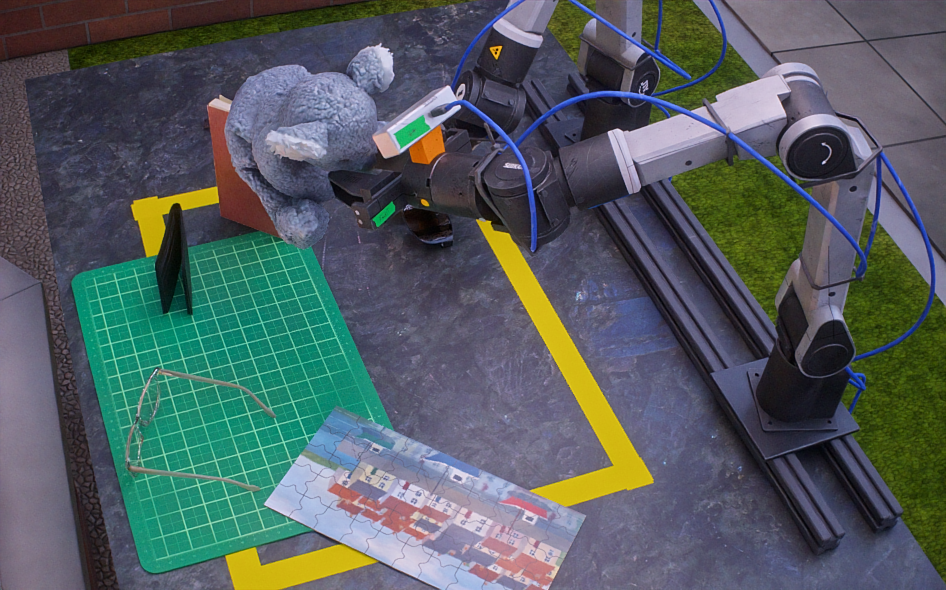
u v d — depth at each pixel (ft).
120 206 4.984
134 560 3.808
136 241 4.842
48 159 5.174
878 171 3.386
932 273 3.477
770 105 3.229
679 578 3.896
